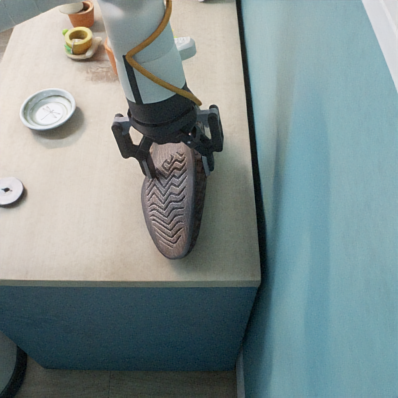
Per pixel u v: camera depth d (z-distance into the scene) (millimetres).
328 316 365
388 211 249
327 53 360
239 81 859
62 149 774
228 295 709
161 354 991
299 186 472
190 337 887
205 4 990
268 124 668
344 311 325
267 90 671
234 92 844
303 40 440
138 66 498
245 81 960
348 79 312
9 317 800
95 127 799
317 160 400
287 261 535
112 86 852
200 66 881
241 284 661
